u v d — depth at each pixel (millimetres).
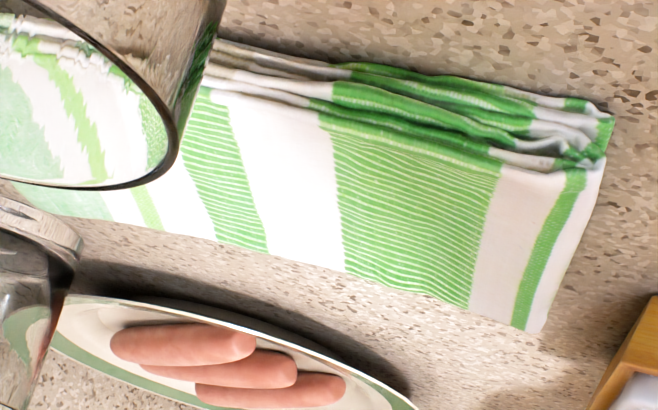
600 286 454
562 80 315
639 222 388
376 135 322
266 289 577
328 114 326
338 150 374
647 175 354
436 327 563
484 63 317
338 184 401
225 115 366
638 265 423
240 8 323
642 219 385
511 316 441
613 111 323
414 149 322
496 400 669
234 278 574
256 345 674
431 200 381
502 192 345
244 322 618
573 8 281
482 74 323
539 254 375
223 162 403
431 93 322
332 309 580
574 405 635
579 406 634
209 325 642
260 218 450
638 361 419
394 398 645
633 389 423
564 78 313
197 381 703
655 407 418
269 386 668
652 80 303
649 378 424
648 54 292
